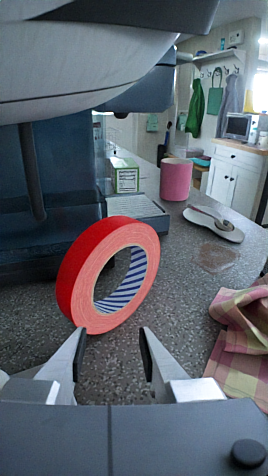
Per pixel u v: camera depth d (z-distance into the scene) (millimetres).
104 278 341
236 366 219
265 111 1932
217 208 569
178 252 400
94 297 307
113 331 261
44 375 71
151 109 334
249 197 1924
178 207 574
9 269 301
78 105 56
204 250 405
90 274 204
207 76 2929
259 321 263
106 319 245
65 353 89
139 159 1069
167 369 78
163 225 427
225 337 244
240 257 387
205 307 291
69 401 82
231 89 2455
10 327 263
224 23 2399
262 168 1753
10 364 222
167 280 337
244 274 347
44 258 310
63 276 203
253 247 414
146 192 671
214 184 2355
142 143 4283
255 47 2209
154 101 323
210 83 2929
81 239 208
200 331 260
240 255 391
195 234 455
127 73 51
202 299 304
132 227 224
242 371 214
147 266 268
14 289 319
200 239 439
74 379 90
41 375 71
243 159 1929
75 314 207
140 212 441
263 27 2334
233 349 228
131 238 228
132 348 242
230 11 2014
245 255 392
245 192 1969
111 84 52
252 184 1870
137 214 430
